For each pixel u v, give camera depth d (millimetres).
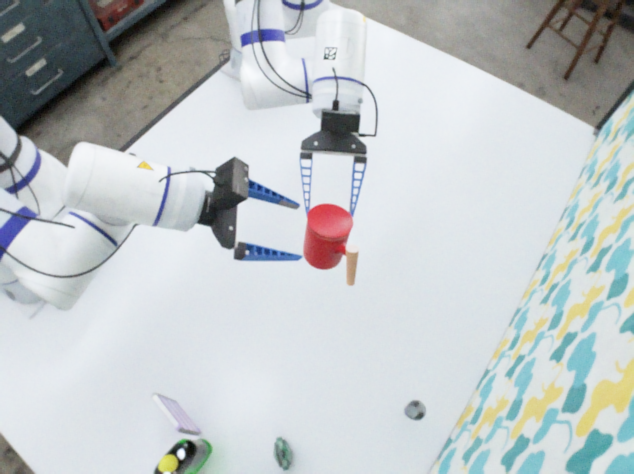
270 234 1228
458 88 1506
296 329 1099
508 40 2723
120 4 2419
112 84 2524
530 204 1277
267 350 1073
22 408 993
